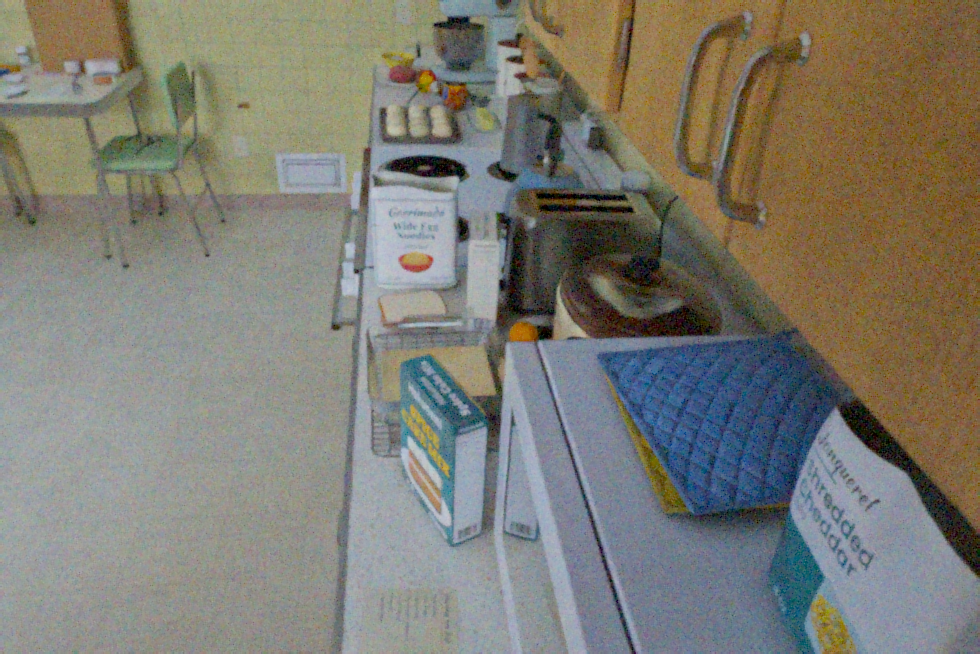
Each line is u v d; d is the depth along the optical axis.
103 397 2.529
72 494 2.140
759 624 0.456
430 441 0.836
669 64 0.584
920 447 0.312
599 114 1.871
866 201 0.344
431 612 0.789
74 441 2.333
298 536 2.044
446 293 1.391
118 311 3.011
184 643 1.749
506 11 2.748
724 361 0.666
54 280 3.206
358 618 0.779
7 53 3.426
